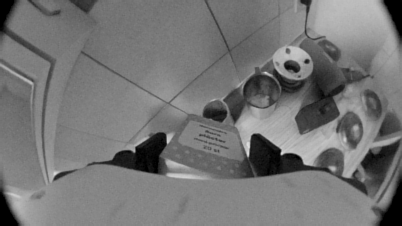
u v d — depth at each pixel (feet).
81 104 0.569
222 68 0.982
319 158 0.624
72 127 0.621
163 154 0.247
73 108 0.544
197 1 0.494
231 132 0.462
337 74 0.541
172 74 0.803
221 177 0.228
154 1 0.412
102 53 0.464
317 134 0.731
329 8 0.584
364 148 0.380
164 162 0.240
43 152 0.198
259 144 0.247
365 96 0.436
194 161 0.253
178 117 1.212
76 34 0.192
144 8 0.417
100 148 0.960
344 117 0.600
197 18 0.576
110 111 0.748
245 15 0.662
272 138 0.945
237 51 0.905
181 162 0.240
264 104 1.077
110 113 0.759
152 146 0.246
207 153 0.293
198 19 0.583
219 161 0.273
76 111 0.572
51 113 0.234
